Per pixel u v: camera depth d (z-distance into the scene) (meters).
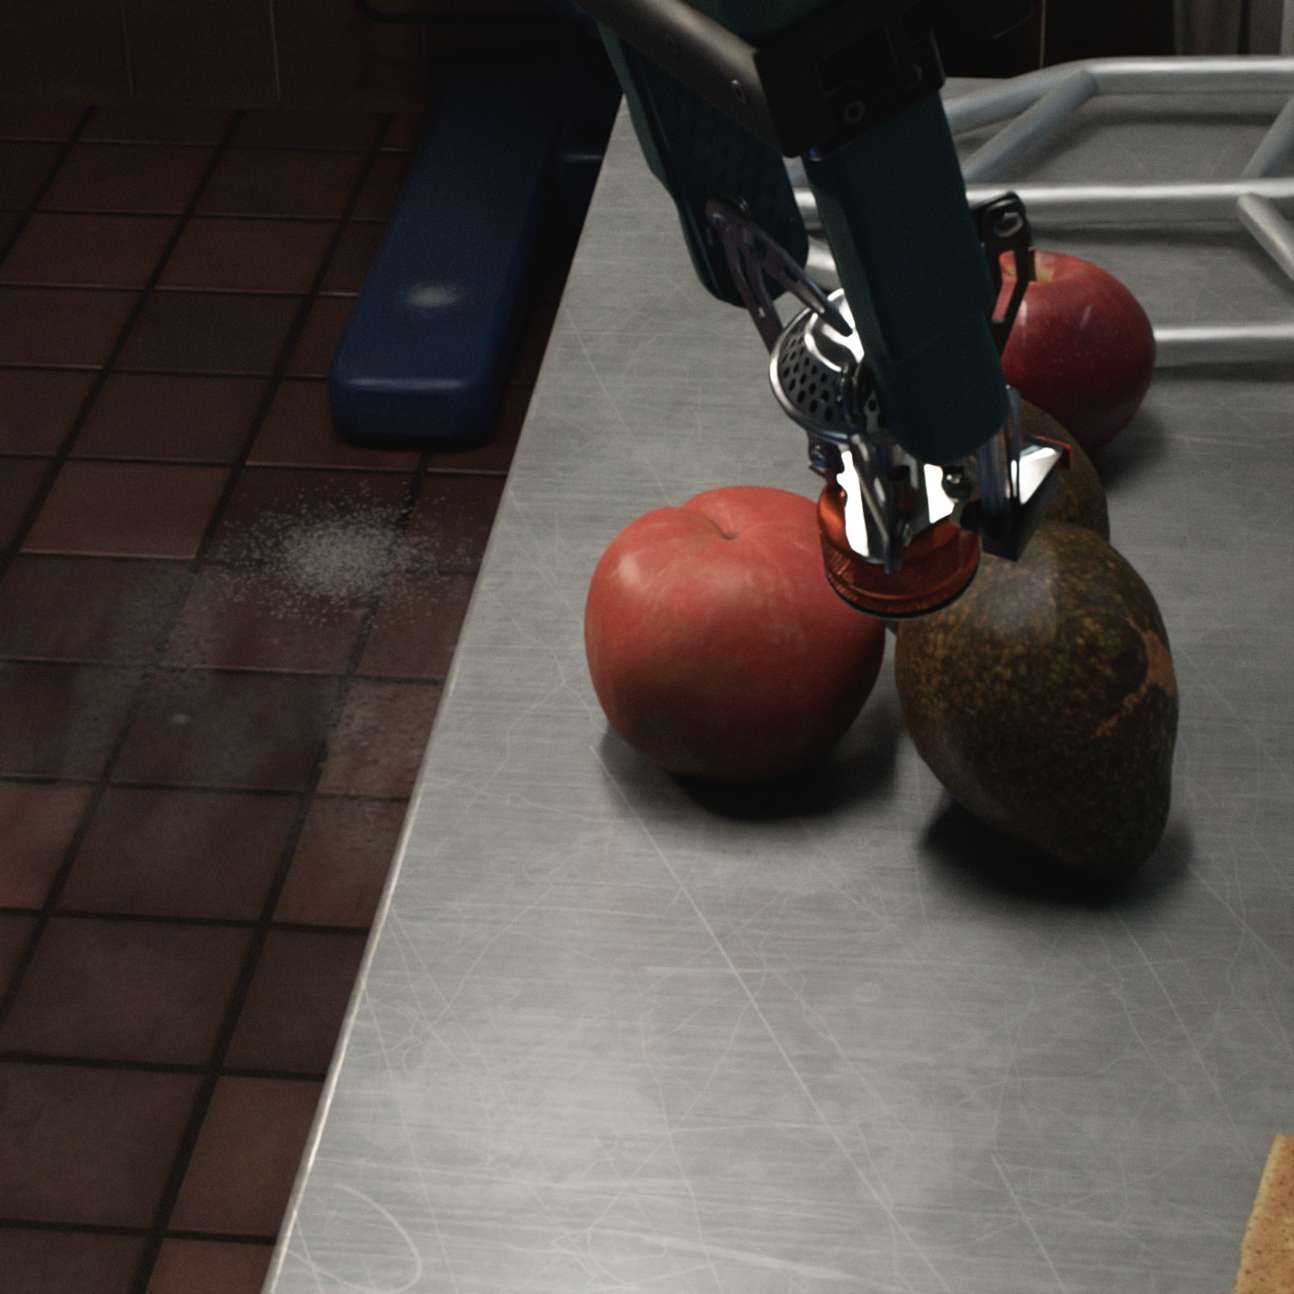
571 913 0.927
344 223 3.313
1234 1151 0.841
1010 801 0.904
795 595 0.933
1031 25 3.384
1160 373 1.166
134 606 2.747
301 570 2.785
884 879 0.936
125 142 3.480
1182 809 0.959
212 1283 2.102
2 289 3.214
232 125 3.507
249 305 3.173
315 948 2.375
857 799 0.967
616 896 0.933
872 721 0.999
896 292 0.560
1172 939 0.911
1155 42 3.377
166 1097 2.248
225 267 3.238
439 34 3.469
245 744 2.582
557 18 3.386
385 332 2.961
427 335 2.955
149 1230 2.146
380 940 0.920
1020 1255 0.813
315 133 3.482
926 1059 0.873
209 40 3.505
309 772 2.552
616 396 1.163
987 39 0.527
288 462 2.931
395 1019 0.892
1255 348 1.152
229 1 3.478
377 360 2.920
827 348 0.611
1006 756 0.895
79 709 2.627
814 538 0.948
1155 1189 0.830
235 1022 2.313
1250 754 0.980
